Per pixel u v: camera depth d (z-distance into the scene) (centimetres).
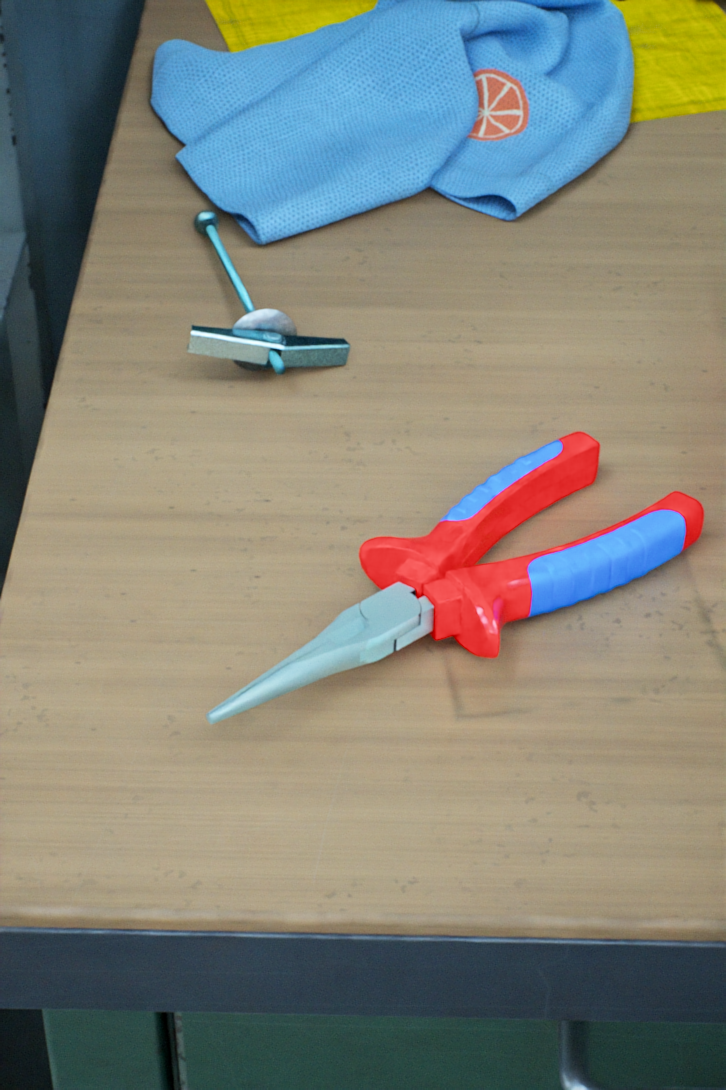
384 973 70.5
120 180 102.7
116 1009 72.0
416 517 84.1
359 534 83.4
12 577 81.7
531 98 105.2
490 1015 71.6
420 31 105.1
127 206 101.0
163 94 107.1
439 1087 78.9
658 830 72.1
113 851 71.5
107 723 75.9
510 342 92.7
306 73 106.4
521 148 104.1
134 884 70.5
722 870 70.8
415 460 86.8
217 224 98.9
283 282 96.2
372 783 73.7
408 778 73.9
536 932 69.4
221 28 113.6
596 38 110.0
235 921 69.6
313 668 74.9
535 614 79.0
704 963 69.8
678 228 99.2
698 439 87.6
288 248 98.2
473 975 70.4
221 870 70.9
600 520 83.9
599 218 99.9
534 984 70.6
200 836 72.0
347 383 90.6
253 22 114.1
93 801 73.2
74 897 70.1
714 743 75.0
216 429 88.4
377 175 99.7
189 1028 77.4
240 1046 77.9
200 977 70.9
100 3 133.3
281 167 102.2
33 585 81.4
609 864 71.0
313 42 109.3
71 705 76.6
